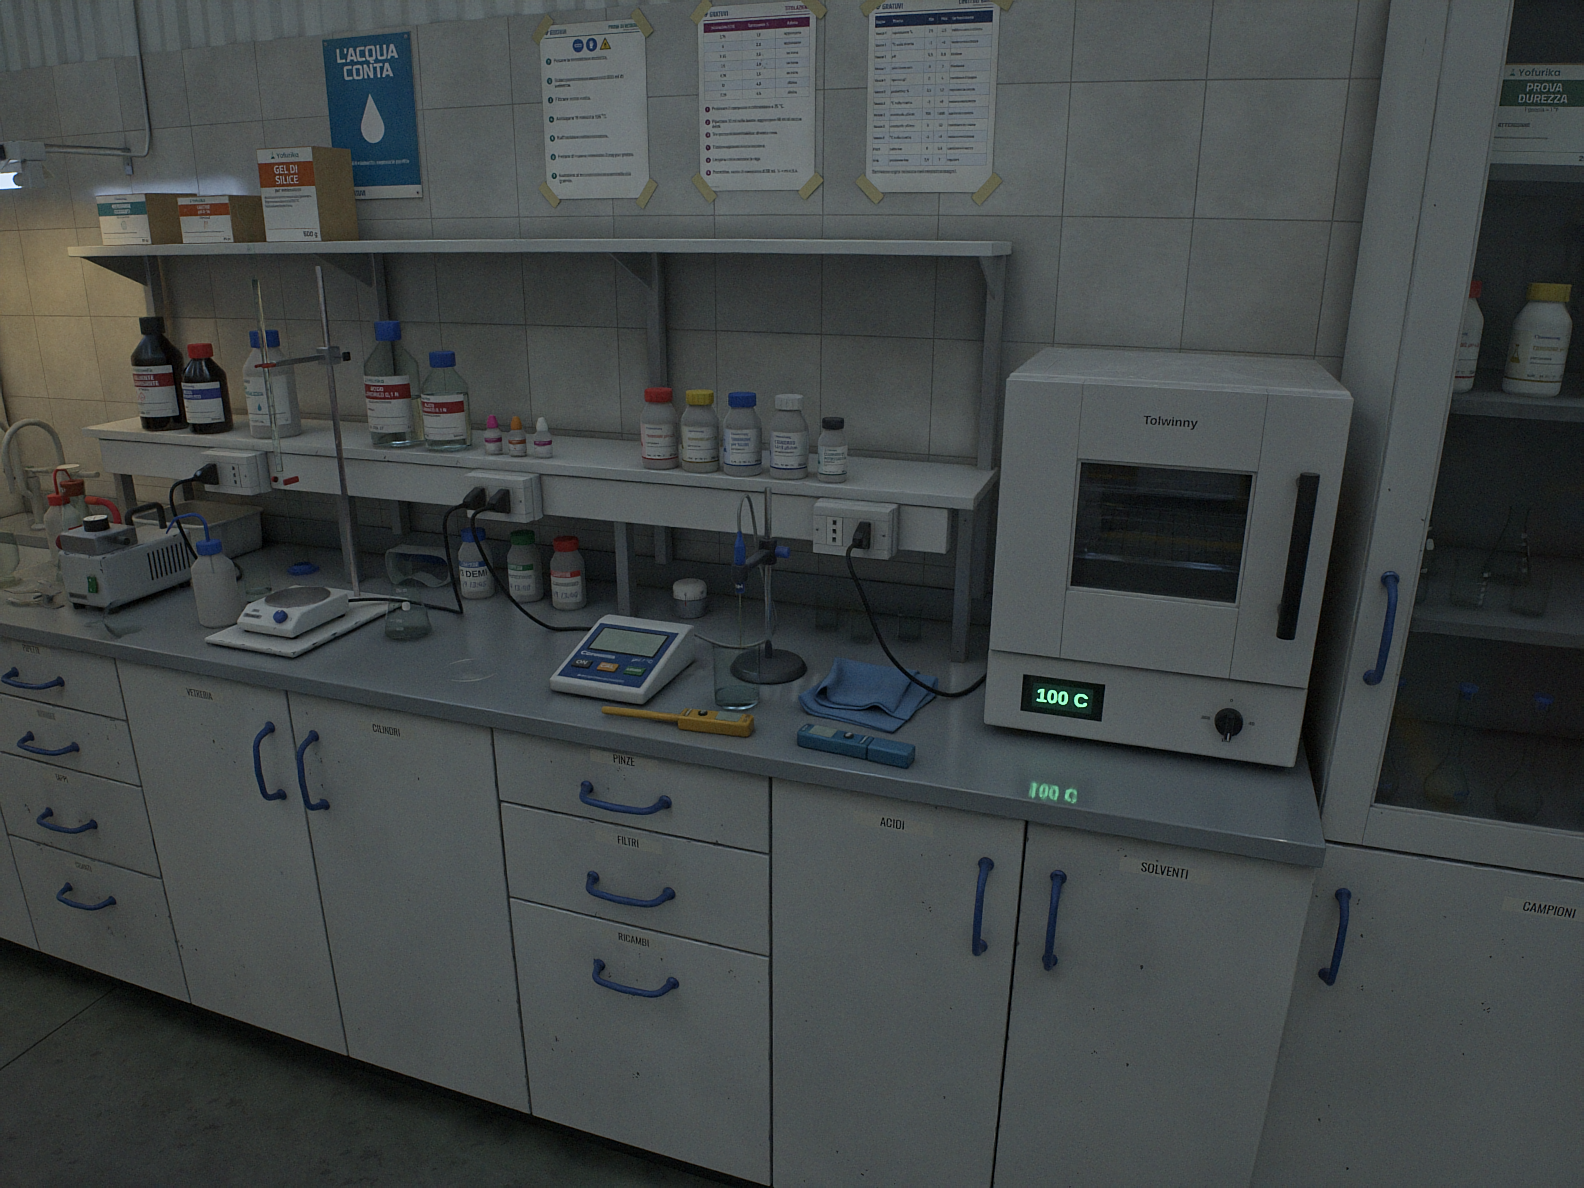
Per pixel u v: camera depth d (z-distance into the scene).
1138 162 1.643
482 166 2.012
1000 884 1.418
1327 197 1.571
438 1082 1.925
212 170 2.221
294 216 1.985
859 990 1.546
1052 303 1.748
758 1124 1.692
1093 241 1.699
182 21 2.143
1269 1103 1.537
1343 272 1.593
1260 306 1.646
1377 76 1.503
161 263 2.340
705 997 1.648
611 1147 1.922
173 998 2.249
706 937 1.611
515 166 1.990
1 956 2.399
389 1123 1.972
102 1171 1.839
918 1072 1.556
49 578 2.183
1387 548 1.268
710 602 2.056
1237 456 1.289
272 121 2.136
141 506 2.065
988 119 1.695
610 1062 1.760
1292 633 1.271
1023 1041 1.480
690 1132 1.748
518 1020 1.803
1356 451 1.425
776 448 1.727
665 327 1.969
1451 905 1.366
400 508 2.265
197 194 2.252
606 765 1.577
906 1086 1.571
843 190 1.806
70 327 2.490
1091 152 1.661
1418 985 1.411
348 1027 1.965
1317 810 1.317
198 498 2.508
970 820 1.405
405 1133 1.950
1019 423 1.365
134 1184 1.816
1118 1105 1.460
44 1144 1.889
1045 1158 1.527
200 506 2.441
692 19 1.801
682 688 1.671
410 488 1.986
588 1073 1.785
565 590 1.992
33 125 2.351
